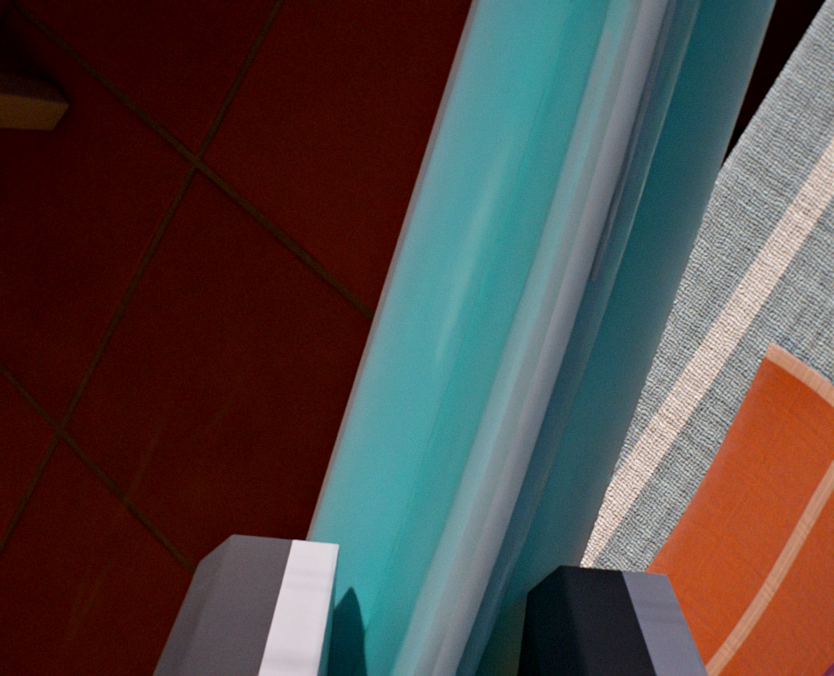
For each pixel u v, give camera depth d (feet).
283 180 5.413
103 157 5.832
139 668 5.801
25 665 6.102
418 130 5.132
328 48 5.306
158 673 0.335
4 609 6.153
